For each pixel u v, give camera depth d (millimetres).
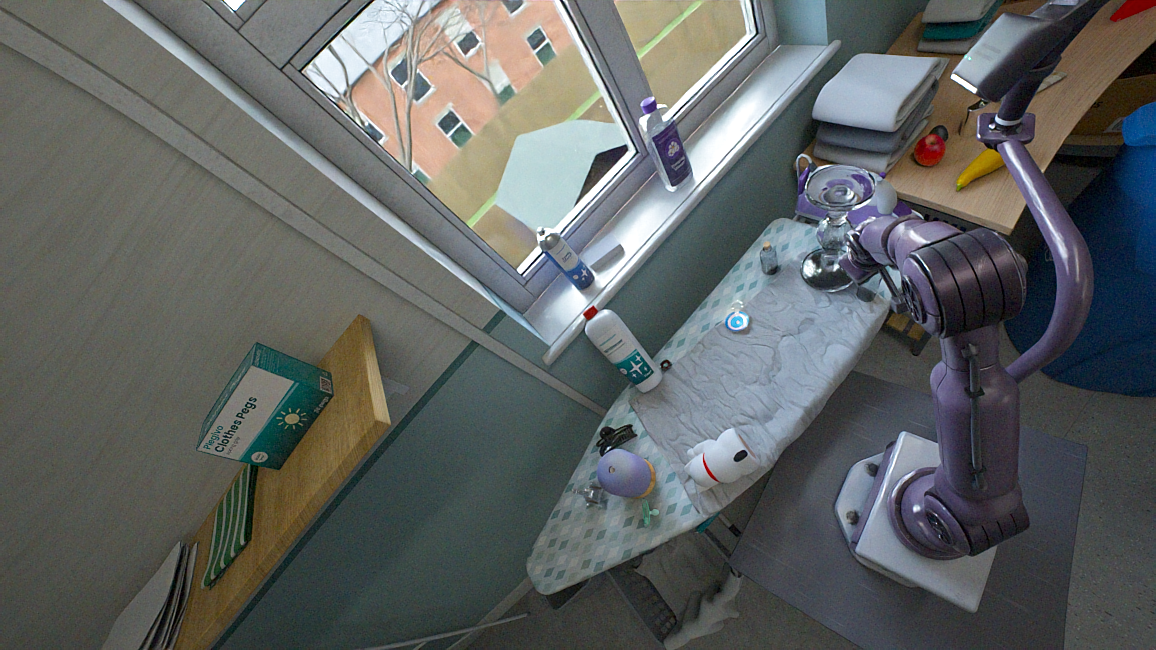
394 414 669
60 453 359
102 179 282
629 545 686
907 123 720
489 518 1068
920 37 957
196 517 513
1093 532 756
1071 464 423
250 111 353
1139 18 641
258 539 381
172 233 342
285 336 482
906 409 606
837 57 896
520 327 744
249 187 362
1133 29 635
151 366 384
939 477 298
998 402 207
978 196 665
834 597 527
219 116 320
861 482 561
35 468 353
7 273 276
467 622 1443
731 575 1034
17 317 291
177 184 325
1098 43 655
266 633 756
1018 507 255
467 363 711
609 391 1078
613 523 725
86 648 503
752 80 931
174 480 464
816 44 866
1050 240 277
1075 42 682
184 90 290
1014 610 389
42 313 299
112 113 267
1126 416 816
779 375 698
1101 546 741
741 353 763
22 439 335
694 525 649
